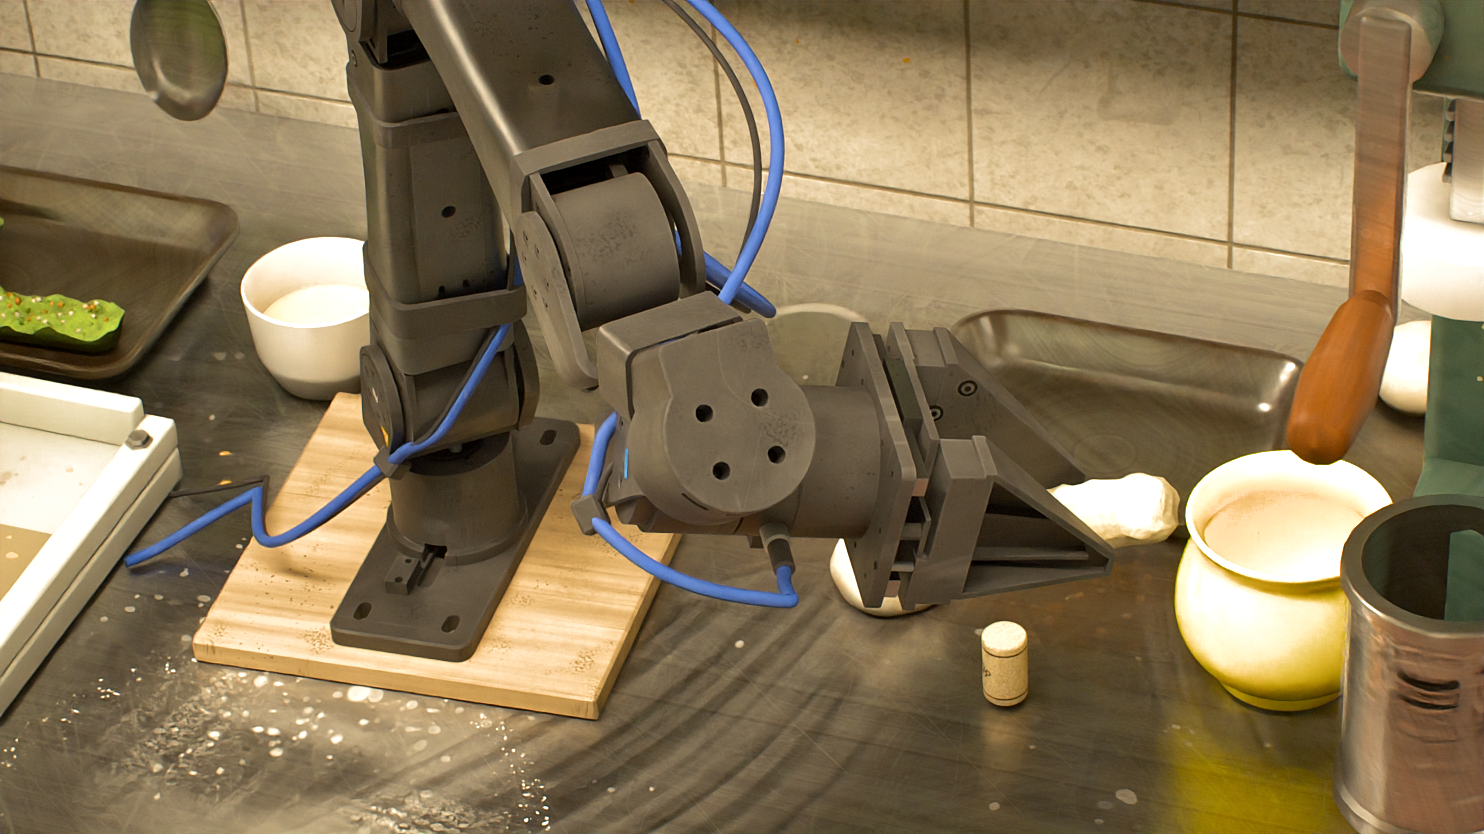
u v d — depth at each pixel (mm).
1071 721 1957
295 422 2186
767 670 2000
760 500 1522
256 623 2026
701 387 1521
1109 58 2205
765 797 1926
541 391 2196
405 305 1910
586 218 1594
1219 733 1944
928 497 1614
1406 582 1604
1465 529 1589
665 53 2312
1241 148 2210
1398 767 1575
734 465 1521
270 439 2175
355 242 2215
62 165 2405
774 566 1594
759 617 2033
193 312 2275
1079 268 2261
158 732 1987
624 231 1594
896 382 1624
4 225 2353
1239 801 1905
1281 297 2229
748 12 2274
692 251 1603
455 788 1943
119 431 2133
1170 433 2133
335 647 2008
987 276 2260
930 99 2265
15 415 2154
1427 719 1553
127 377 2228
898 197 2314
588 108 1638
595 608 2021
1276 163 2207
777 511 1605
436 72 1817
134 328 2263
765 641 2018
